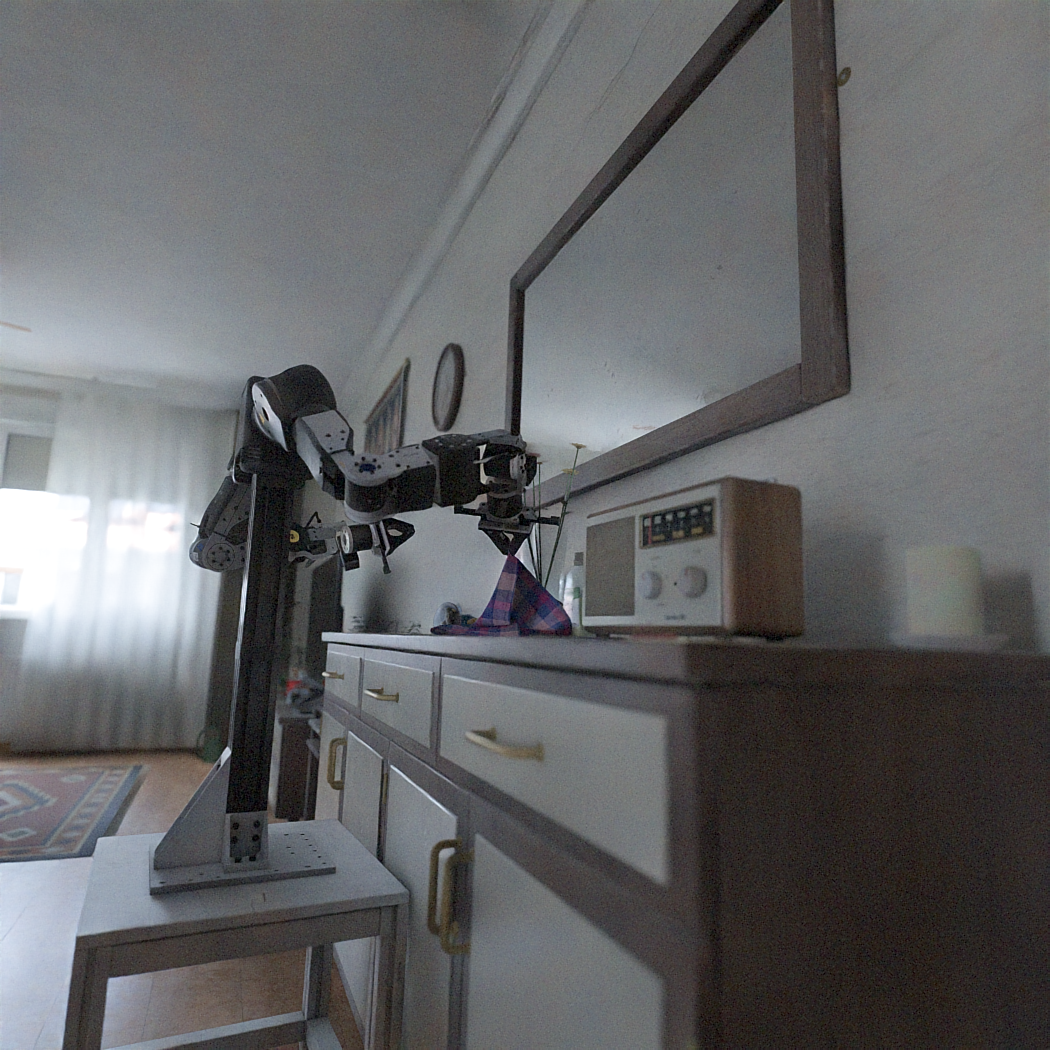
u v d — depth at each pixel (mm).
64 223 3134
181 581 5090
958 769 548
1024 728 582
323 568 3839
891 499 879
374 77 2257
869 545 904
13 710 4641
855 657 509
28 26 2107
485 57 2166
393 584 3474
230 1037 1251
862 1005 485
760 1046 452
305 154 2631
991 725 568
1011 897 551
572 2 1914
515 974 678
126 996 1645
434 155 2614
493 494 1117
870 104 968
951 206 839
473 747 845
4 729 4606
